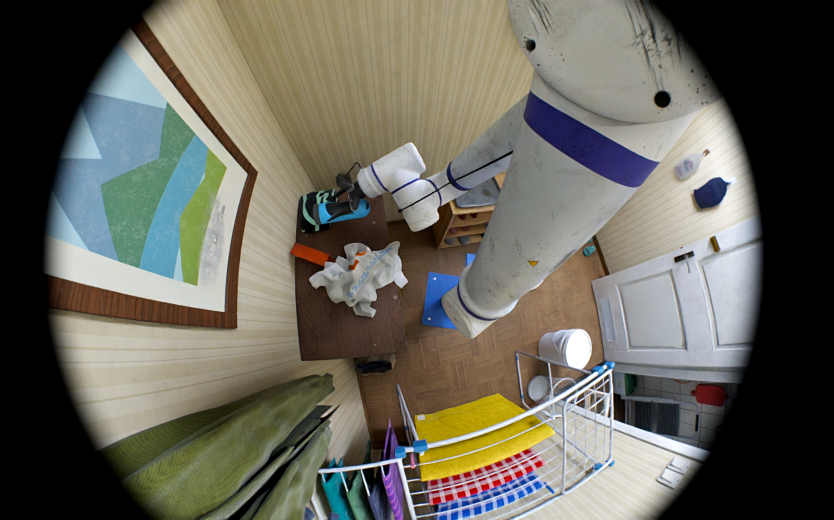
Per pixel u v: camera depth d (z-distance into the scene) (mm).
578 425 676
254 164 466
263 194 524
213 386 225
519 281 250
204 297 258
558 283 1487
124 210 102
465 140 885
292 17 250
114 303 82
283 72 407
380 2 268
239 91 332
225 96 285
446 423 704
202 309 241
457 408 833
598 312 1364
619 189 85
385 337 630
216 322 269
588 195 103
